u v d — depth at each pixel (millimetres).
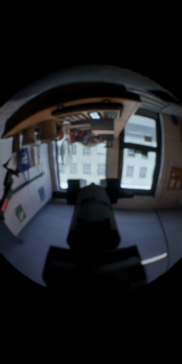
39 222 1731
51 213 2081
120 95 133
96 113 203
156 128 1492
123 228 1674
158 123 1418
